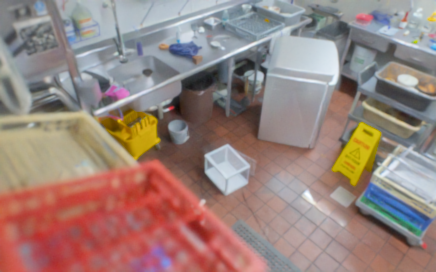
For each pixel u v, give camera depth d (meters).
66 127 2.430
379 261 2.575
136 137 3.066
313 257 2.588
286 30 3.702
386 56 4.332
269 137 3.542
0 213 0.803
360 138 2.995
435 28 3.765
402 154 2.821
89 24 2.782
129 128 3.013
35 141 1.256
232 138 3.645
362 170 3.317
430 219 2.406
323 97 3.065
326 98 3.045
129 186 0.975
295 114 3.253
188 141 3.594
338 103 4.206
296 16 3.872
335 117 3.980
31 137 1.266
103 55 3.140
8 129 2.659
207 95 3.587
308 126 3.311
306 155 3.465
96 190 0.955
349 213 2.915
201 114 3.738
